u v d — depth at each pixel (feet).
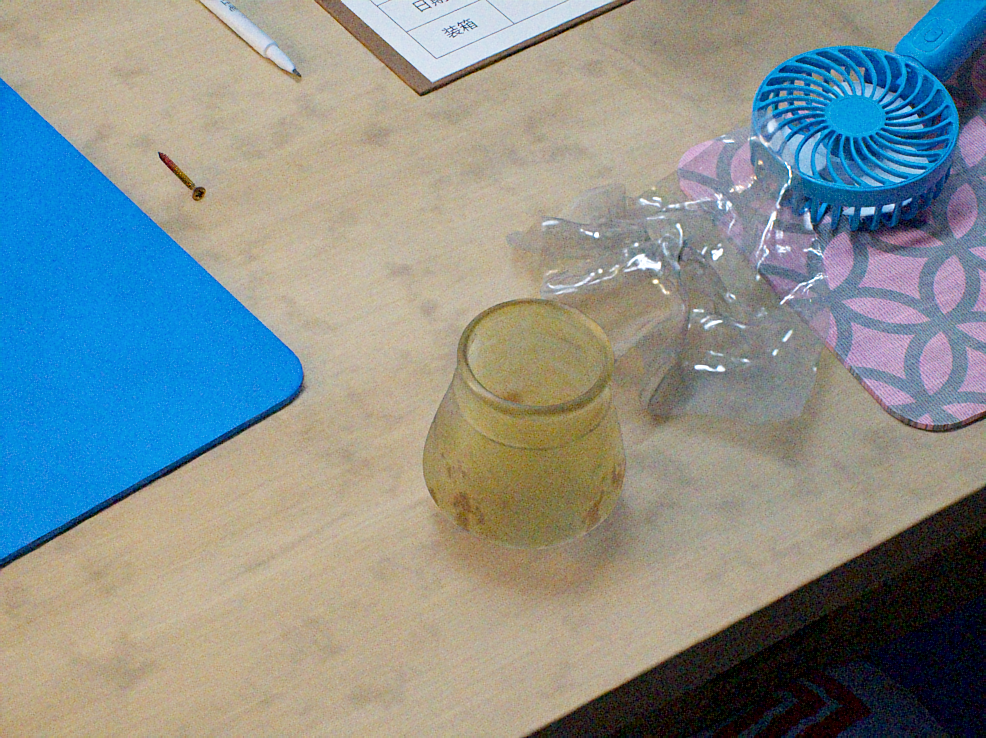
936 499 3.547
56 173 3.904
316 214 3.893
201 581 3.372
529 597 3.383
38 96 4.053
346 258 3.827
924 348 3.738
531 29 4.225
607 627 3.355
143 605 3.338
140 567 3.384
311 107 4.071
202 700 3.235
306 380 3.643
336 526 3.453
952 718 5.859
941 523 3.566
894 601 5.854
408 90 4.114
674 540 3.468
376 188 3.942
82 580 3.363
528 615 3.362
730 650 3.422
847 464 3.585
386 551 3.426
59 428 3.531
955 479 3.576
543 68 4.173
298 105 4.073
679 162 4.004
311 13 4.242
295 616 3.339
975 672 5.958
